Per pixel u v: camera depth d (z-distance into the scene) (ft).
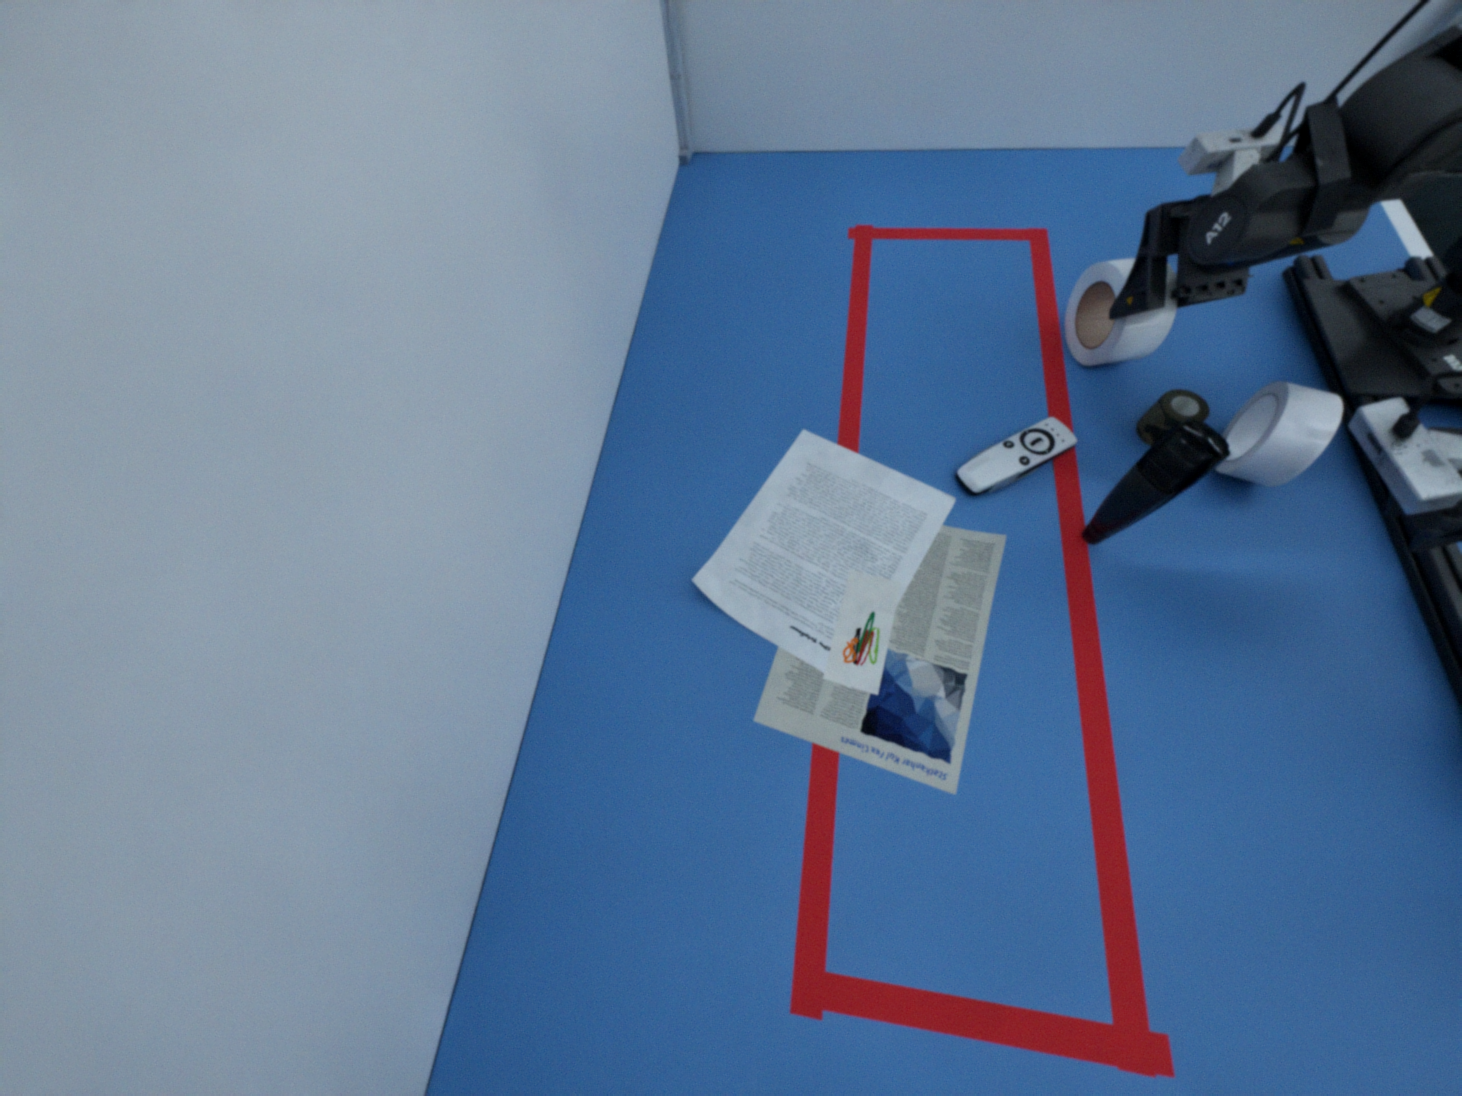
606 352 2.446
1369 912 1.564
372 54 1.073
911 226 2.949
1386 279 2.332
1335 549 2.014
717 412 2.524
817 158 3.273
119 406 0.727
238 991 0.971
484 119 1.437
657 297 2.881
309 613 1.045
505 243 1.584
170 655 0.815
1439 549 1.883
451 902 1.614
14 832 0.663
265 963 1.019
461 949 1.693
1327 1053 1.447
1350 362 2.210
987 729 1.853
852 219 3.014
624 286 2.599
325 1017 1.175
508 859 1.808
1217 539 2.068
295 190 0.942
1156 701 1.846
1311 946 1.543
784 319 2.737
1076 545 2.104
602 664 2.062
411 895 1.427
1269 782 1.719
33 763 0.675
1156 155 3.027
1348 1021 1.470
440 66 1.260
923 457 2.329
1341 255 2.610
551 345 1.922
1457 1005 1.466
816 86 3.014
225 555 0.881
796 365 2.604
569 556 2.243
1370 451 1.441
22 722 0.661
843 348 2.624
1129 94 2.863
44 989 0.705
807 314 2.739
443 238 1.322
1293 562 2.007
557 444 2.039
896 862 1.712
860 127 3.161
